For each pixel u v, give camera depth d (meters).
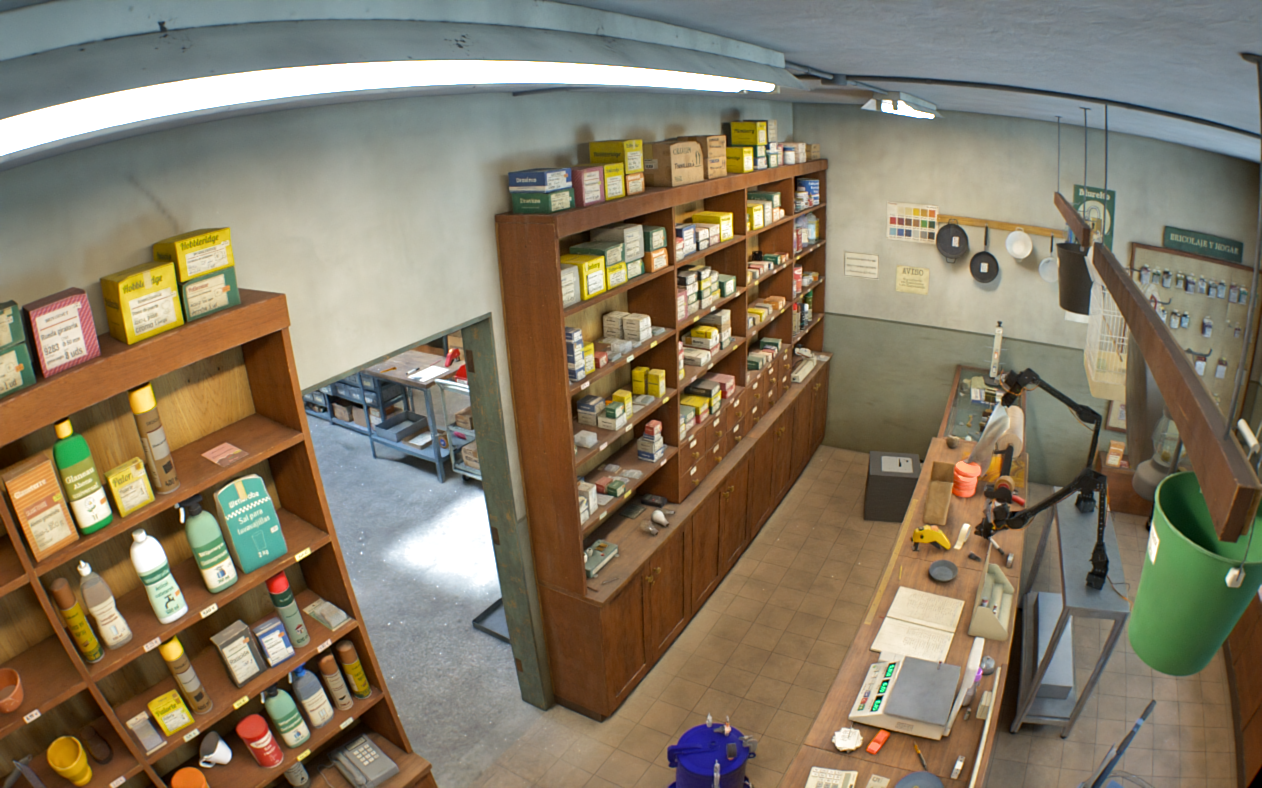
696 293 3.474
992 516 2.760
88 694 1.219
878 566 4.198
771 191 4.532
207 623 1.595
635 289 3.279
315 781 1.833
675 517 3.433
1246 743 1.778
